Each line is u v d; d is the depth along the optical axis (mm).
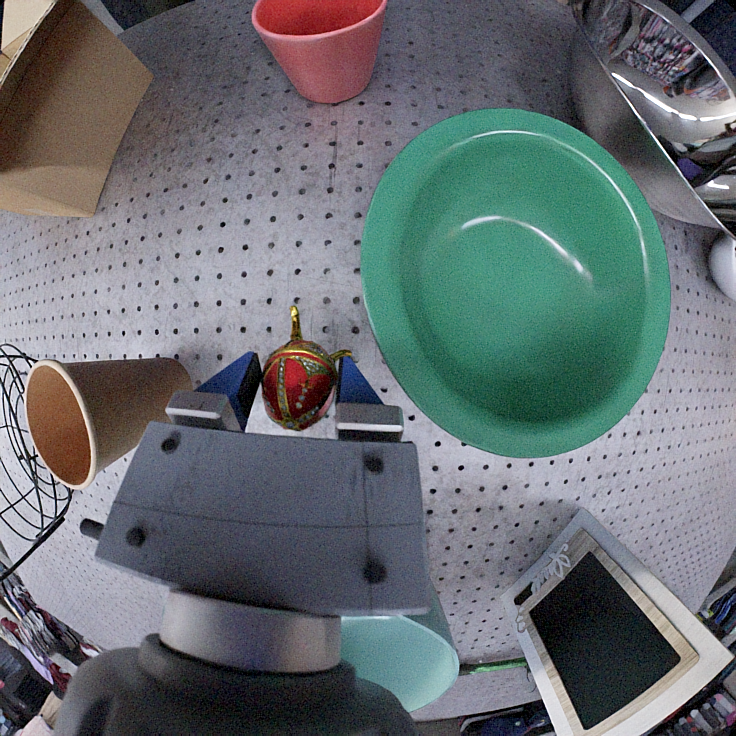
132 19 226
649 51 119
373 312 163
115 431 148
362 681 62
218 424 102
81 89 132
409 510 80
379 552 70
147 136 219
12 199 145
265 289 242
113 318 250
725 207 143
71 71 109
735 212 132
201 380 256
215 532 69
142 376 190
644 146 120
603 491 261
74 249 239
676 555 278
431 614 151
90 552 308
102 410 139
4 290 250
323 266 238
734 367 231
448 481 262
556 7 167
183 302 246
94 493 286
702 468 254
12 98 74
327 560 68
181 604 50
